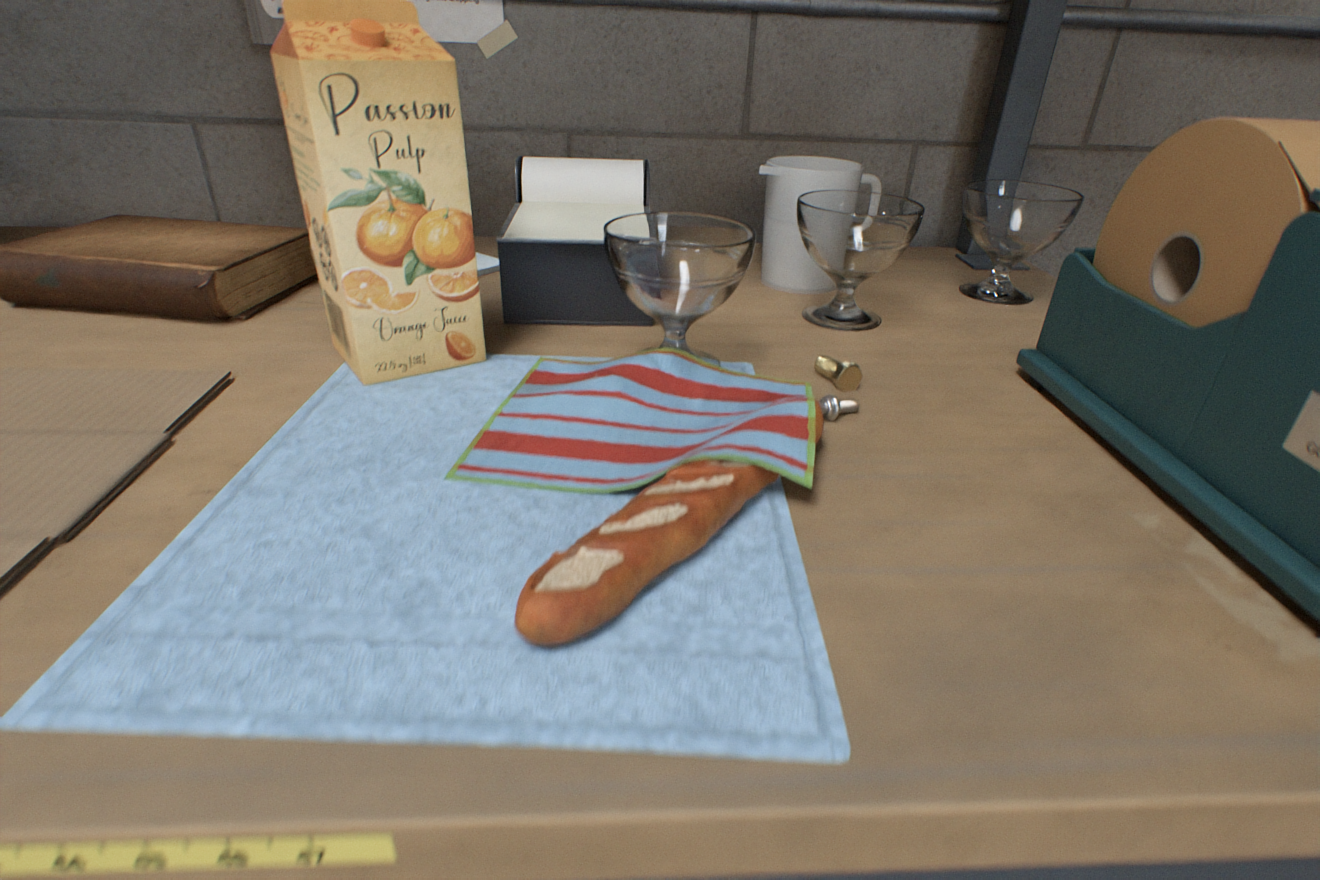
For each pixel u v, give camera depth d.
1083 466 0.457
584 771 0.258
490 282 0.729
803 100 0.841
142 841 0.235
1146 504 0.422
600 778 0.256
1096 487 0.436
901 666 0.307
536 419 0.474
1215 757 0.273
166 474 0.410
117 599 0.320
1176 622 0.337
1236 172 0.402
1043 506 0.416
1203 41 0.835
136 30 0.770
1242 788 0.262
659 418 0.483
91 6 0.757
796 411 0.440
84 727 0.263
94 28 0.767
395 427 0.462
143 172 0.839
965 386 0.555
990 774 0.263
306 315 0.631
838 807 0.250
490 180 0.864
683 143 0.857
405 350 0.516
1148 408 0.449
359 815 0.240
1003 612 0.338
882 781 0.259
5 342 0.558
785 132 0.857
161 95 0.801
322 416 0.471
